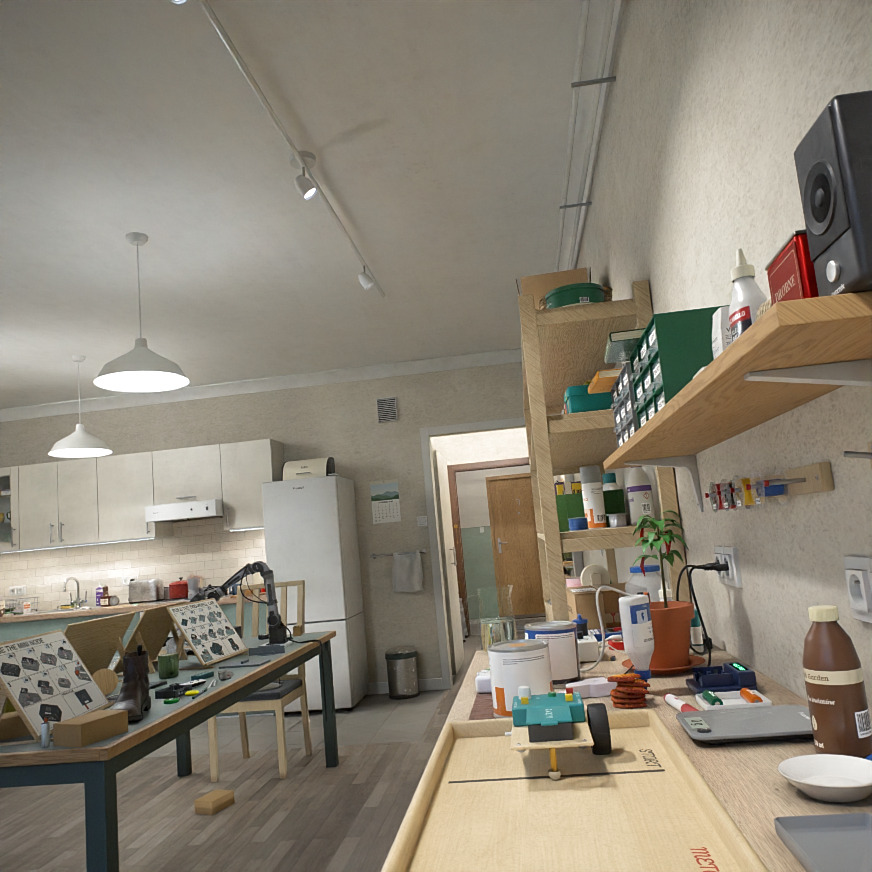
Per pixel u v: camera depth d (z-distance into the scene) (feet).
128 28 7.018
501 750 3.446
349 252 12.822
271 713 18.686
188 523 21.298
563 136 9.666
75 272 12.605
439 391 20.926
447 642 20.119
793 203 3.467
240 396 21.608
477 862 2.287
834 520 3.383
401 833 2.375
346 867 9.346
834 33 2.897
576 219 11.121
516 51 7.872
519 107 8.915
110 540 20.394
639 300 7.011
